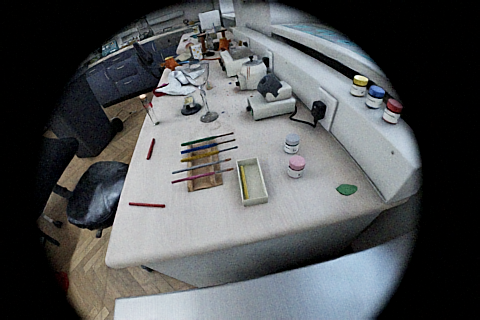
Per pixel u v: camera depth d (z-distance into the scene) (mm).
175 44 2614
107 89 2950
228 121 545
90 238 1364
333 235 443
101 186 847
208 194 382
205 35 1060
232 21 2223
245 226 322
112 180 844
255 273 669
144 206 394
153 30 2782
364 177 338
